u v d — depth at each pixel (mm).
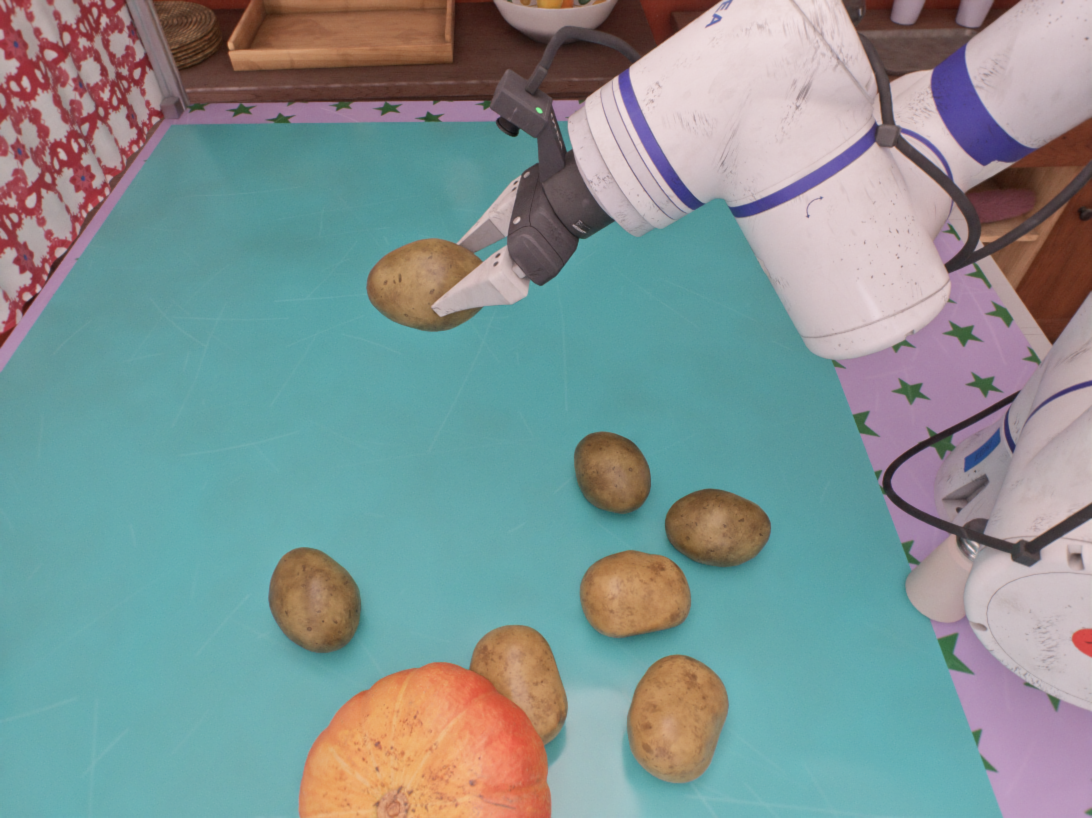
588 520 730
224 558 700
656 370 871
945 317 938
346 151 1213
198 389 849
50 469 771
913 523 729
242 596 674
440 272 537
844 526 726
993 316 939
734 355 888
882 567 695
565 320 931
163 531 720
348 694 614
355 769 477
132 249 1032
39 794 560
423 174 1165
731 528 648
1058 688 479
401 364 877
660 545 711
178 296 962
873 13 1806
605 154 444
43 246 992
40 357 885
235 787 565
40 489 754
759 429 810
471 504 743
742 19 399
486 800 452
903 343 905
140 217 1085
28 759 577
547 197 488
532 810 463
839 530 723
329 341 904
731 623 657
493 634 588
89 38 1085
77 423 814
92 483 759
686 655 637
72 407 830
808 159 414
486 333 914
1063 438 458
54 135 1012
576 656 637
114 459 780
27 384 854
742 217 463
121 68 1181
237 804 557
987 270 1009
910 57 1625
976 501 687
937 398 843
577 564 697
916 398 843
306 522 728
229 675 624
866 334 454
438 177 1158
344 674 625
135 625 654
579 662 633
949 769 574
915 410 830
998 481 667
